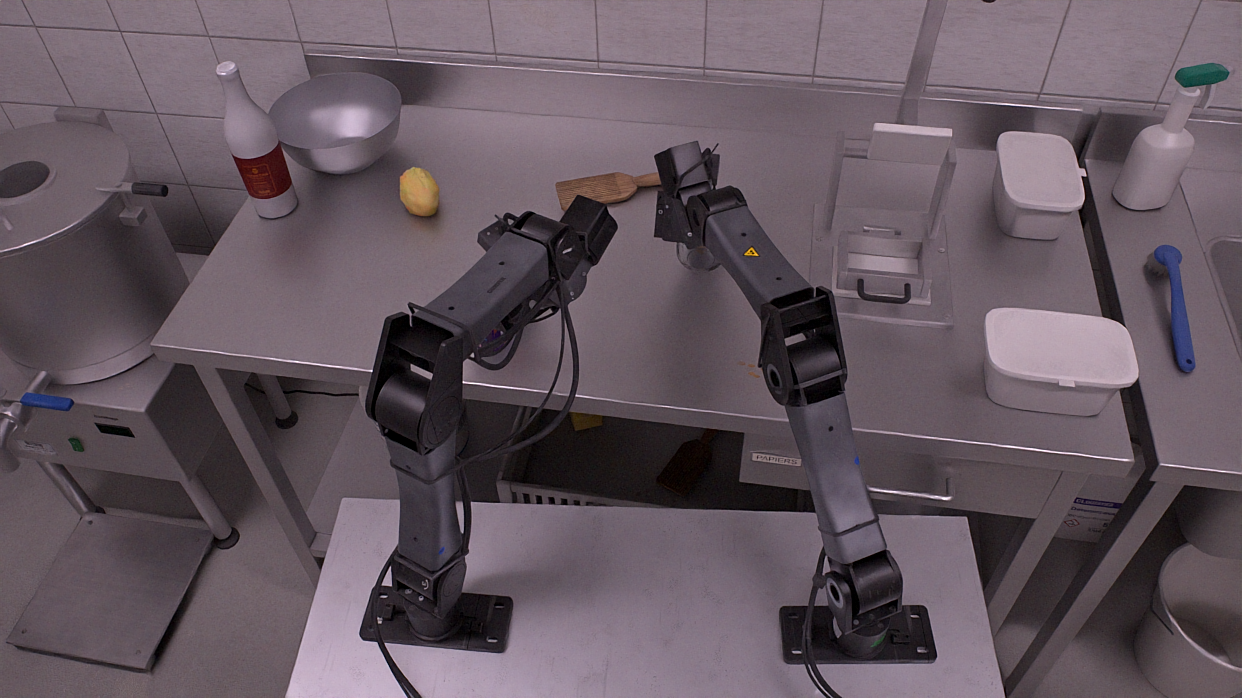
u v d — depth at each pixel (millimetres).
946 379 1384
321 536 1985
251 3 1840
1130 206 1620
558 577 1279
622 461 2072
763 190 1687
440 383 959
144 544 2212
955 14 1613
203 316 1516
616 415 1401
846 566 1107
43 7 1930
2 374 1916
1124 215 1616
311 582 2190
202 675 2045
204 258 2135
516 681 1183
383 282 1557
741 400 1369
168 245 1950
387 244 1619
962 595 1243
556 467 2067
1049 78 1667
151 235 1861
